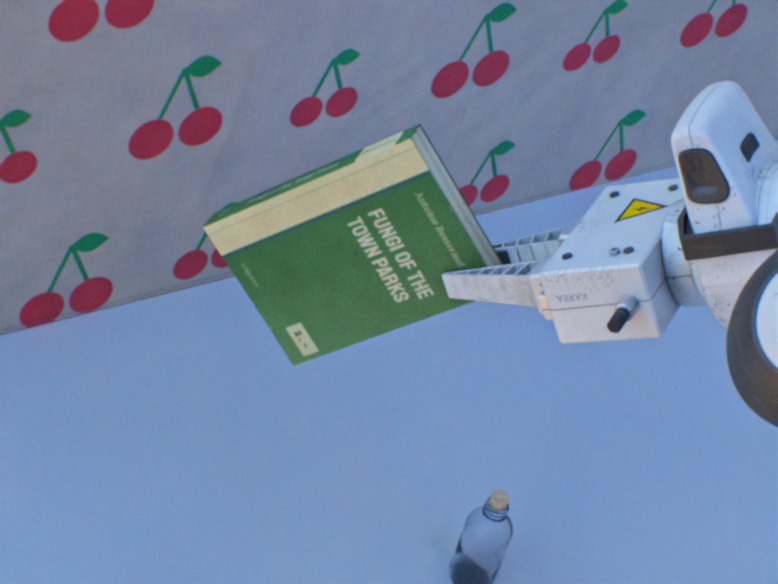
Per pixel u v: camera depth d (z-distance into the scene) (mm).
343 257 1065
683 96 1884
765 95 1969
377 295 1071
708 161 908
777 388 792
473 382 1643
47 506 1432
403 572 1460
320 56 1541
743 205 909
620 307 935
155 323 1611
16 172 1440
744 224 911
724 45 1861
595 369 1692
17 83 1377
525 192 1846
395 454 1555
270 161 1598
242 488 1489
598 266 945
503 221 1828
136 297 1625
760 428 1680
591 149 1858
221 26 1453
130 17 1394
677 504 1583
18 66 1367
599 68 1770
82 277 1568
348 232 1055
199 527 1449
